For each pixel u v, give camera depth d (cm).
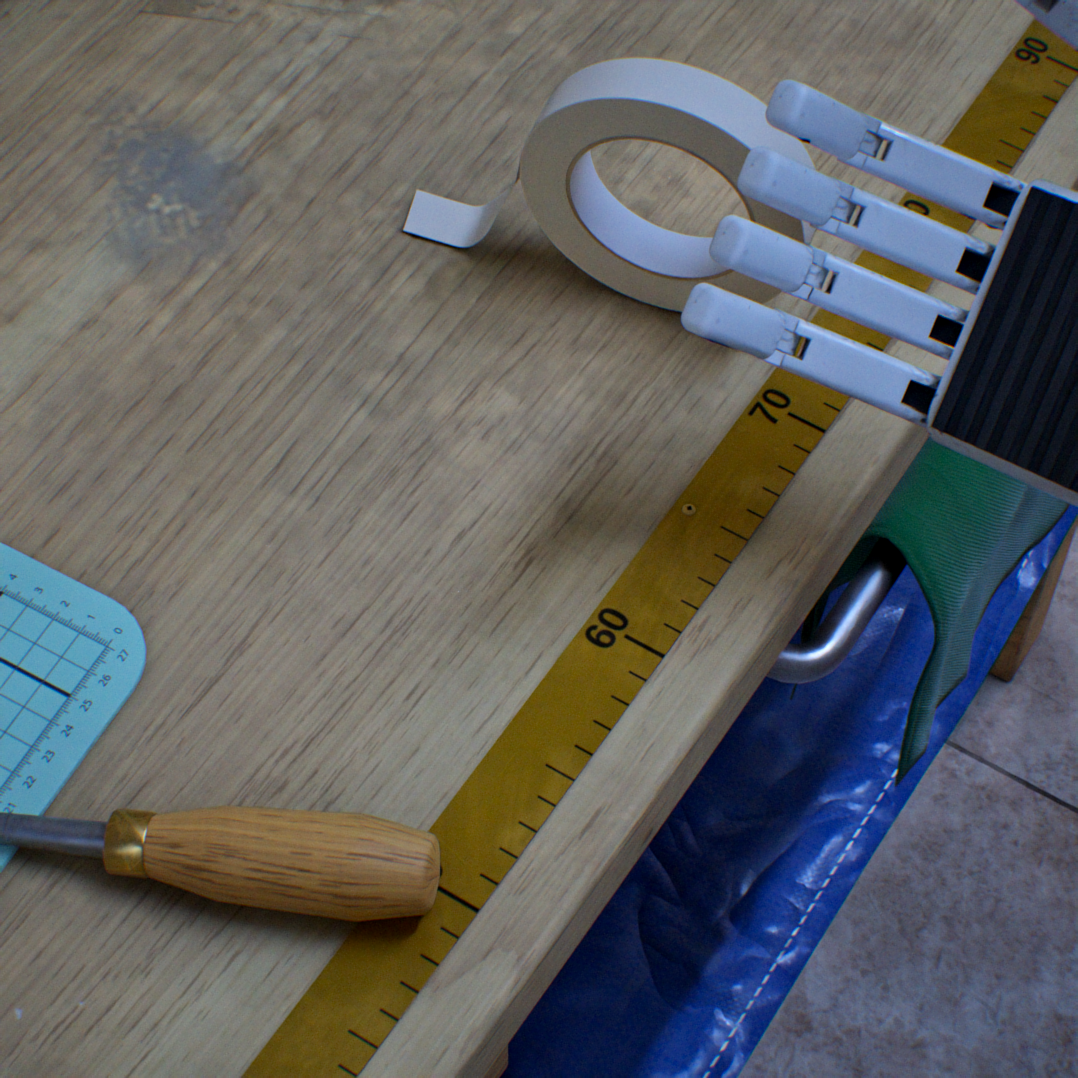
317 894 64.2
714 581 72.5
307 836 64.4
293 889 64.3
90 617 71.5
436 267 79.7
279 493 74.4
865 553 98.2
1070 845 162.9
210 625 71.7
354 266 79.7
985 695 169.7
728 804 130.6
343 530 73.6
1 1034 64.1
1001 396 63.0
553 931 66.2
